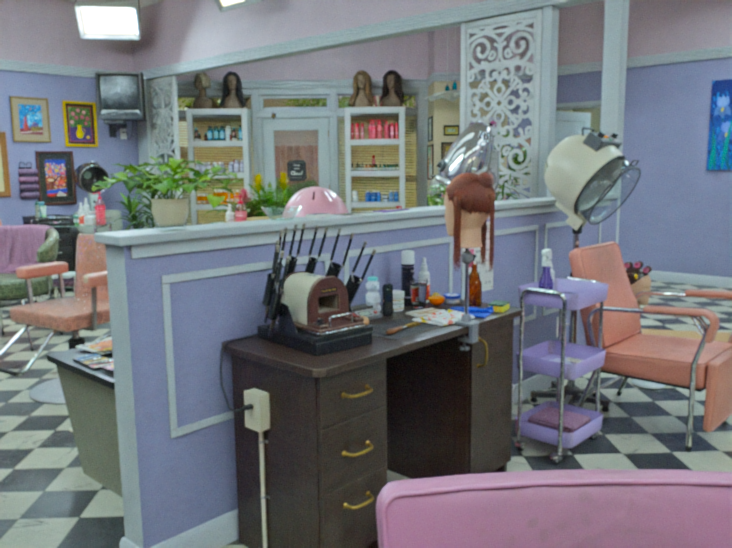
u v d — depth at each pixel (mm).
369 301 2836
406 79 9673
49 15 7914
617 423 3638
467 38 5398
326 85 9645
